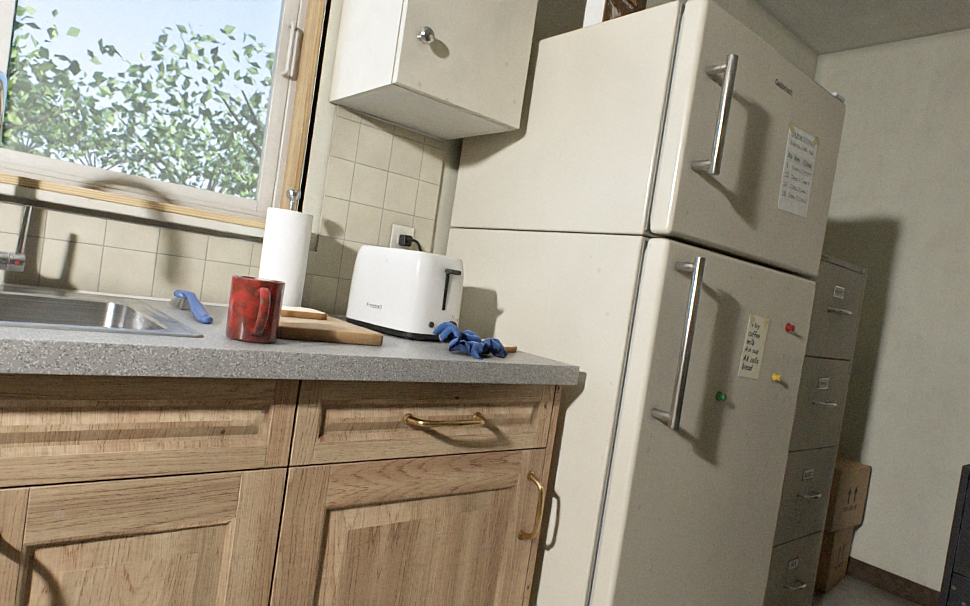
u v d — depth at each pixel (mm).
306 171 1544
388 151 1670
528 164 1567
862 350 2894
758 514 1639
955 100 2709
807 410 2112
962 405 2591
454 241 1774
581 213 1417
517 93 1528
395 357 1030
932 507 2636
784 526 2106
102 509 816
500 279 1608
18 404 747
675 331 1292
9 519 753
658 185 1266
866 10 2675
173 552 882
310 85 1524
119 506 828
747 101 1362
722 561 1543
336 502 1036
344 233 1618
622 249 1319
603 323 1339
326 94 1553
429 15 1345
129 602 852
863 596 2636
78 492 796
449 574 1216
